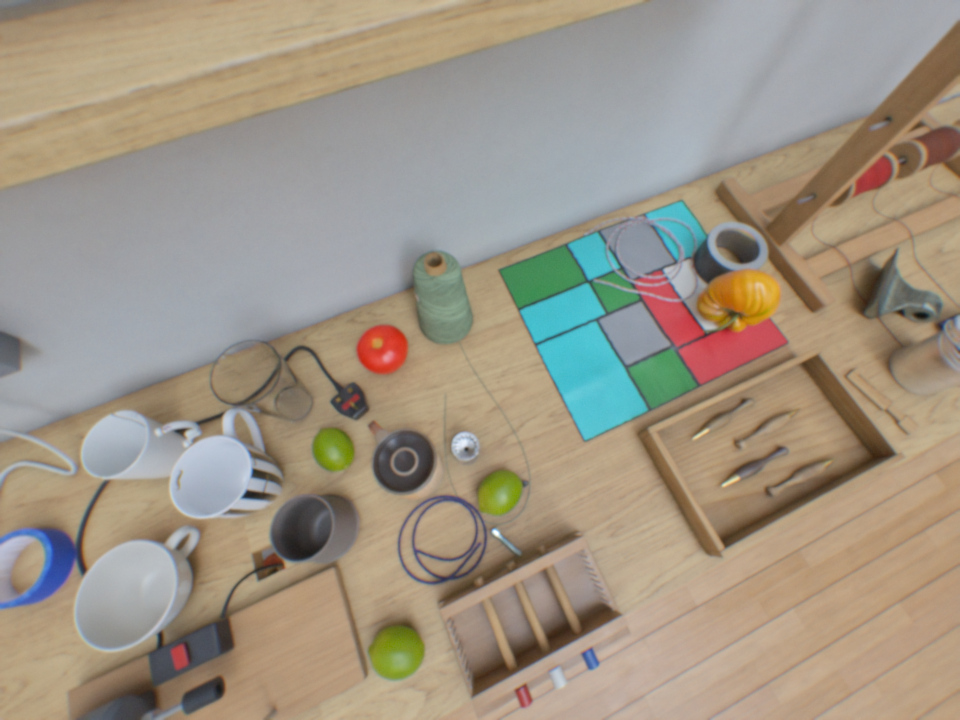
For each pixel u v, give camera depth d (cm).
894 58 76.0
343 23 15.9
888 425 65.8
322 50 16.0
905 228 76.3
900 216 80.6
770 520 57.7
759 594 133.7
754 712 122.7
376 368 63.9
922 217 77.2
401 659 49.5
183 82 15.0
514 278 74.8
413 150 49.9
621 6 19.6
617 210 80.6
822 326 71.9
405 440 54.1
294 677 51.4
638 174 73.7
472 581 57.5
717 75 60.6
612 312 72.4
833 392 65.4
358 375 68.1
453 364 68.9
